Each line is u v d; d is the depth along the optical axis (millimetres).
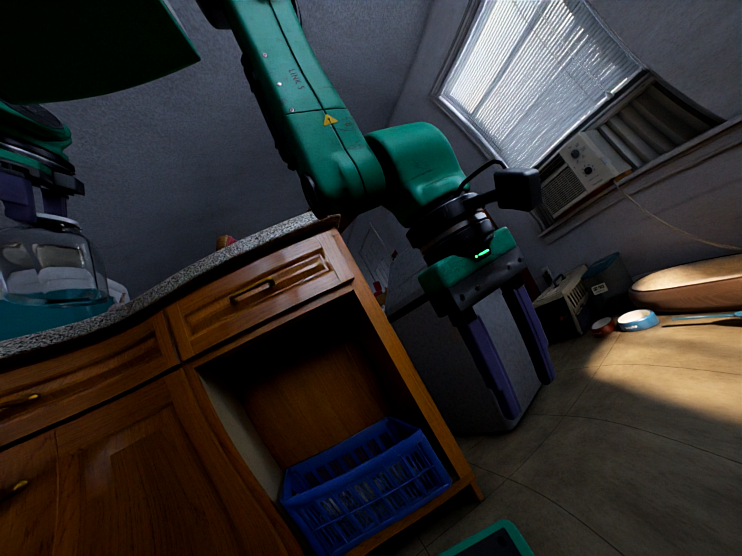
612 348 830
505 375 195
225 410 598
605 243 1204
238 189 2333
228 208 2497
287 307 575
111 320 440
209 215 2394
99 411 410
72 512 379
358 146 181
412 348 1114
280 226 599
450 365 977
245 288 527
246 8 150
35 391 409
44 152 486
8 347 402
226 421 560
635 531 378
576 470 482
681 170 893
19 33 260
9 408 398
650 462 440
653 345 708
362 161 179
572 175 1123
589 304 1227
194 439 441
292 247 615
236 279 565
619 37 902
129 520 382
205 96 1243
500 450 768
